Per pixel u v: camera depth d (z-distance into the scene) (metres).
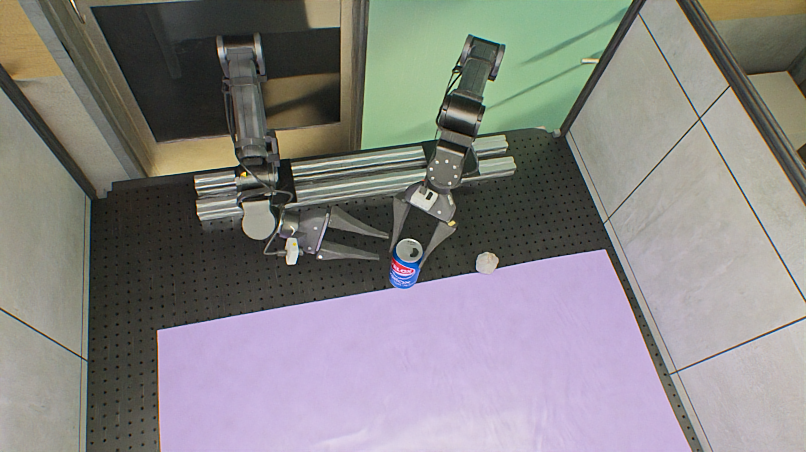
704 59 1.082
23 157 1.077
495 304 1.383
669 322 1.316
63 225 1.213
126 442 1.156
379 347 1.303
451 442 1.221
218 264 1.358
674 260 1.263
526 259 1.451
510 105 1.914
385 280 1.383
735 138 1.039
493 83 1.811
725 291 1.125
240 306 1.315
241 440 1.180
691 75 1.122
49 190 1.170
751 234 1.038
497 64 1.125
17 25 1.396
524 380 1.302
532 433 1.248
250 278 1.350
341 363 1.276
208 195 1.443
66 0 1.530
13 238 0.989
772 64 2.285
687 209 1.195
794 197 0.938
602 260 1.472
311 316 1.321
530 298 1.400
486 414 1.257
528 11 1.552
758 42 2.128
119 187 1.431
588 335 1.370
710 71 1.073
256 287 1.341
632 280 1.436
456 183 0.921
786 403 1.021
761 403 1.079
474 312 1.367
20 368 0.942
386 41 1.631
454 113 0.919
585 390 1.305
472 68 1.032
